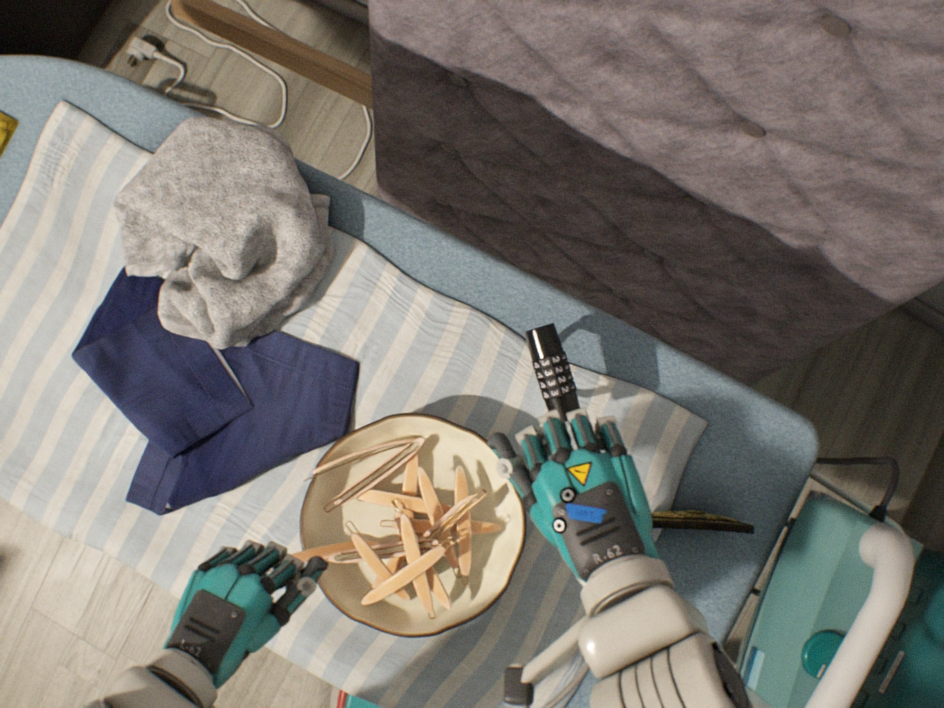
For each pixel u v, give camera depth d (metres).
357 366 0.811
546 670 0.466
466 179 1.343
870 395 1.688
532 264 1.528
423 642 0.800
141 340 0.808
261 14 1.734
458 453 0.791
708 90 0.868
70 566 1.679
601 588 0.442
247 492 0.808
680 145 0.971
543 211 1.323
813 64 0.746
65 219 0.822
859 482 1.680
